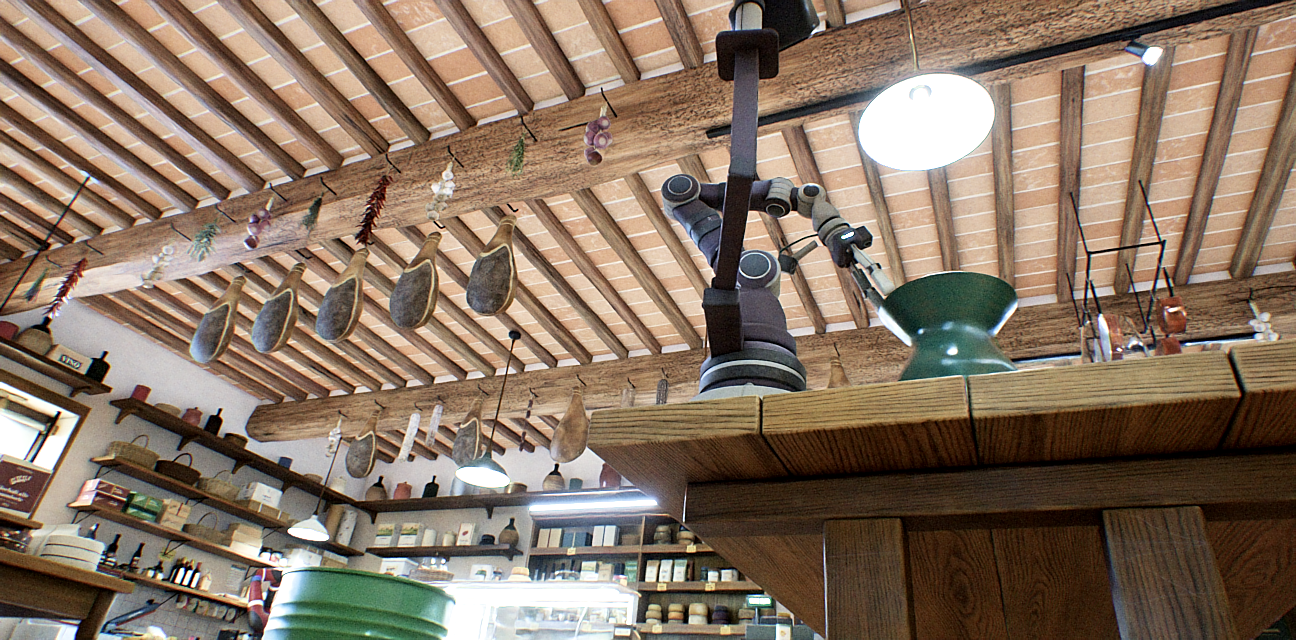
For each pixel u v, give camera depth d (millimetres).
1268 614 1166
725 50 762
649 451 801
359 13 3248
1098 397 631
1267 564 950
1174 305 3205
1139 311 3967
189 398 6477
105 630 5466
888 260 4308
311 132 3876
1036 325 4493
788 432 727
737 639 5722
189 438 6318
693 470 838
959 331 821
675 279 4772
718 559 6115
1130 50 2532
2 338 5055
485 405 5951
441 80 3526
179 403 6389
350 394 6624
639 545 6201
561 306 5176
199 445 6499
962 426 680
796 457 779
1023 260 4297
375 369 6151
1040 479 721
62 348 5440
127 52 3552
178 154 4135
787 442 747
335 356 6094
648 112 3253
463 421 5736
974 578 1129
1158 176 3640
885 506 766
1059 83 3233
